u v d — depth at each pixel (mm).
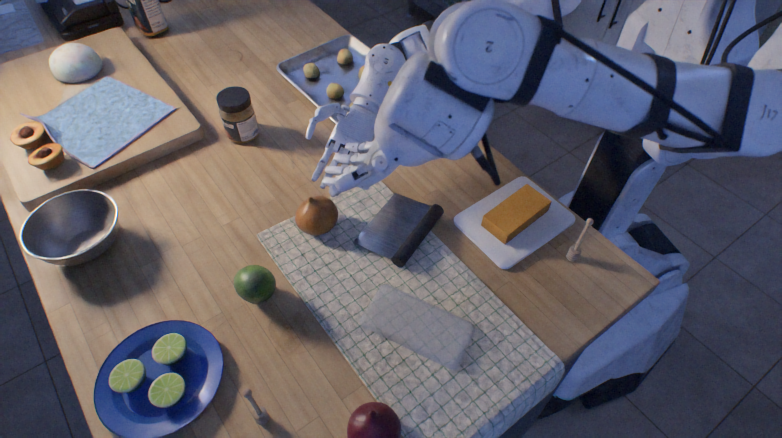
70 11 1340
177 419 765
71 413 1688
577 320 885
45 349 1824
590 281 934
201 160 1118
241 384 812
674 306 1518
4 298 1949
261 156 1127
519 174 1098
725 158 2436
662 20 907
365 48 1348
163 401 762
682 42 882
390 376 817
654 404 1717
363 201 1043
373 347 847
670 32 899
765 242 2134
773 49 576
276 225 1003
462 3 534
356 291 912
